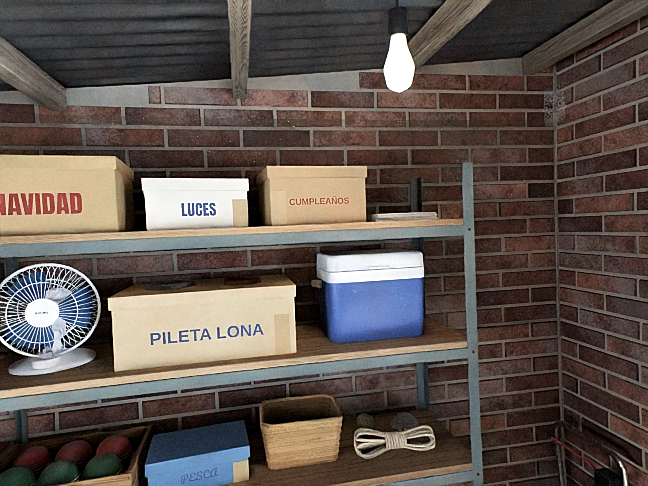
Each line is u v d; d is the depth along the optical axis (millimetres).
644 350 1456
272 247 1586
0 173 1078
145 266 1495
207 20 1137
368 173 1644
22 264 1421
